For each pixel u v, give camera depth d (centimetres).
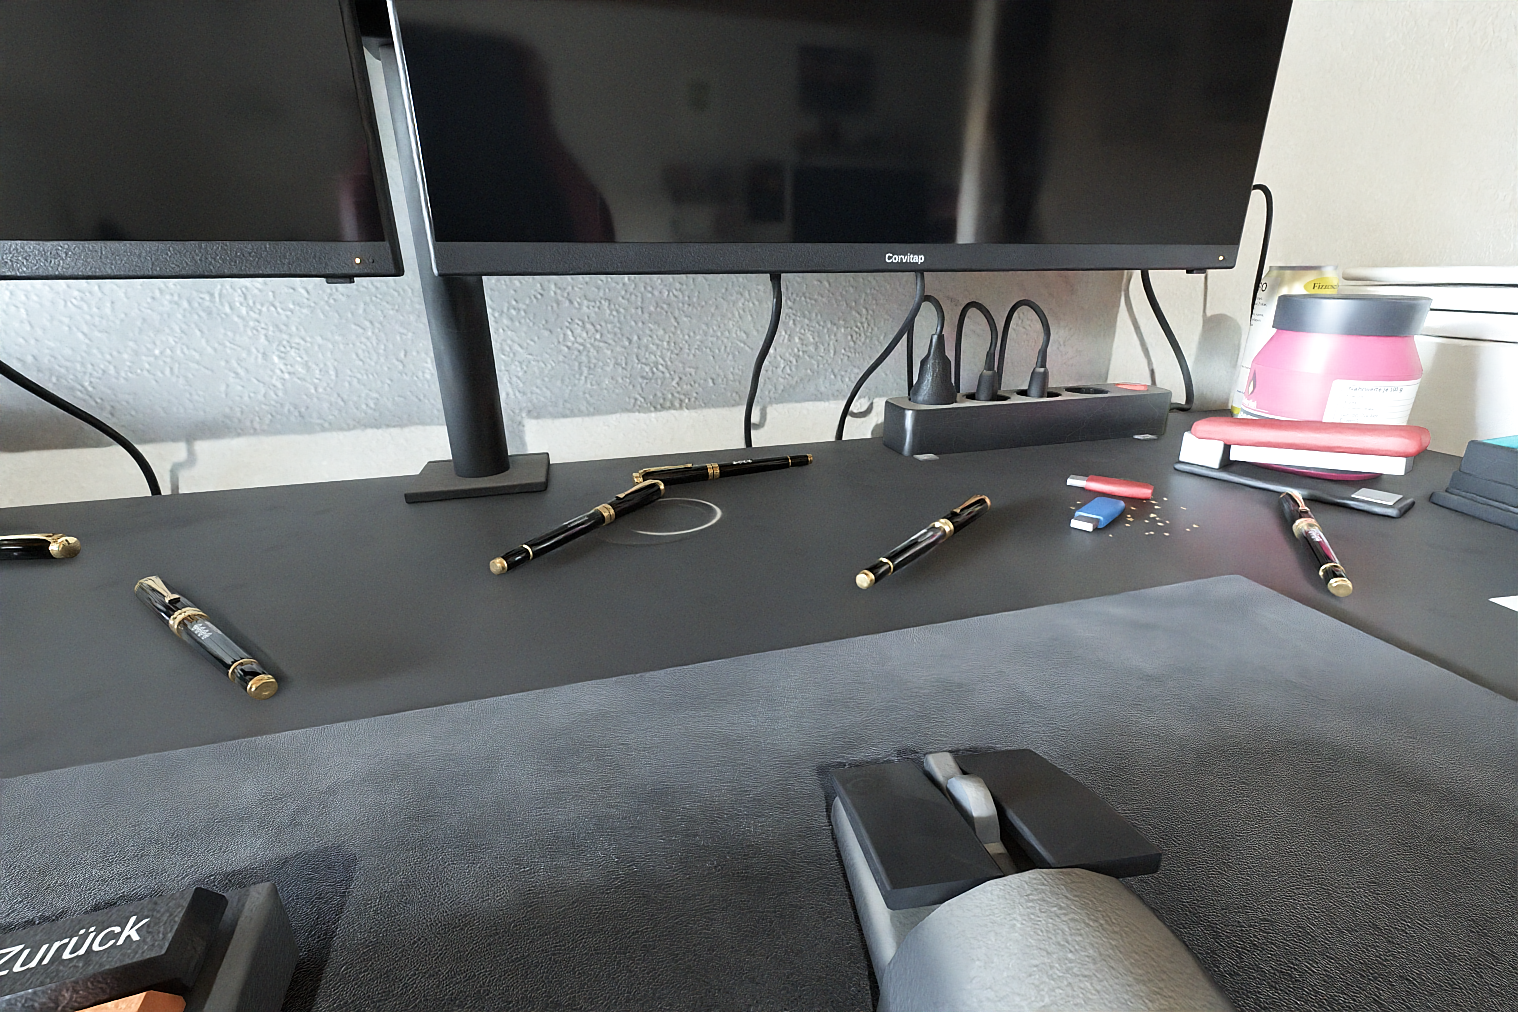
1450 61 68.5
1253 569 33.7
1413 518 40.3
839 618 29.3
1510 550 35.7
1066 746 21.0
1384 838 17.6
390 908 15.8
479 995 13.9
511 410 53.6
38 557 35.3
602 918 15.5
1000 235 42.3
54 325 43.8
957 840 13.7
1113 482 44.7
